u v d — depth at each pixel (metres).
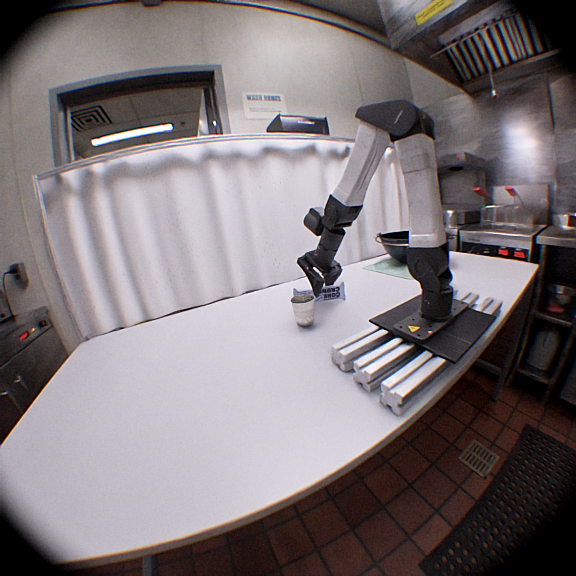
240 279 0.876
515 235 0.749
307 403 0.312
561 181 0.810
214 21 0.870
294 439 0.253
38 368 0.708
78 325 0.607
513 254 0.784
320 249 0.575
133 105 1.905
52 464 0.189
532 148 0.910
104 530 0.127
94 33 0.627
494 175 1.244
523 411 0.723
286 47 1.090
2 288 0.755
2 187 0.655
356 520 0.566
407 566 0.366
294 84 1.190
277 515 0.632
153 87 0.950
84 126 1.854
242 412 0.311
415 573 0.339
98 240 0.618
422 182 0.312
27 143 0.666
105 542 0.115
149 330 0.660
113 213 0.627
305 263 0.615
